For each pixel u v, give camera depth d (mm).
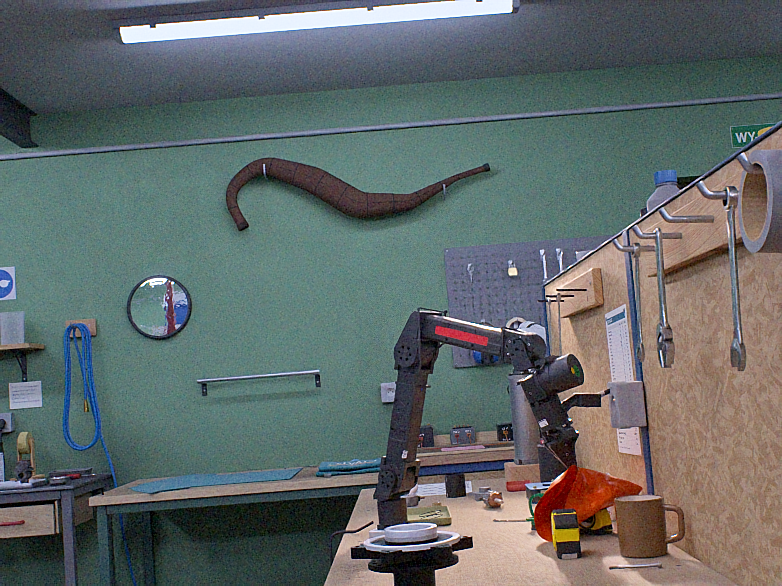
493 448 4293
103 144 4922
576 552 1726
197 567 4758
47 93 4630
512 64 4746
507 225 4872
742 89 4913
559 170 4890
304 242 4875
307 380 4822
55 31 3876
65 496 4214
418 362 2102
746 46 4754
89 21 3802
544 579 1576
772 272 1234
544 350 1999
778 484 1270
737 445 1417
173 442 4805
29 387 4828
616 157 4893
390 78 4815
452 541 1154
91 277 4871
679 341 1670
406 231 4874
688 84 4918
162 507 4050
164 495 4034
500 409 4803
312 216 4884
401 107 4922
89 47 4078
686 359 1638
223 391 4822
